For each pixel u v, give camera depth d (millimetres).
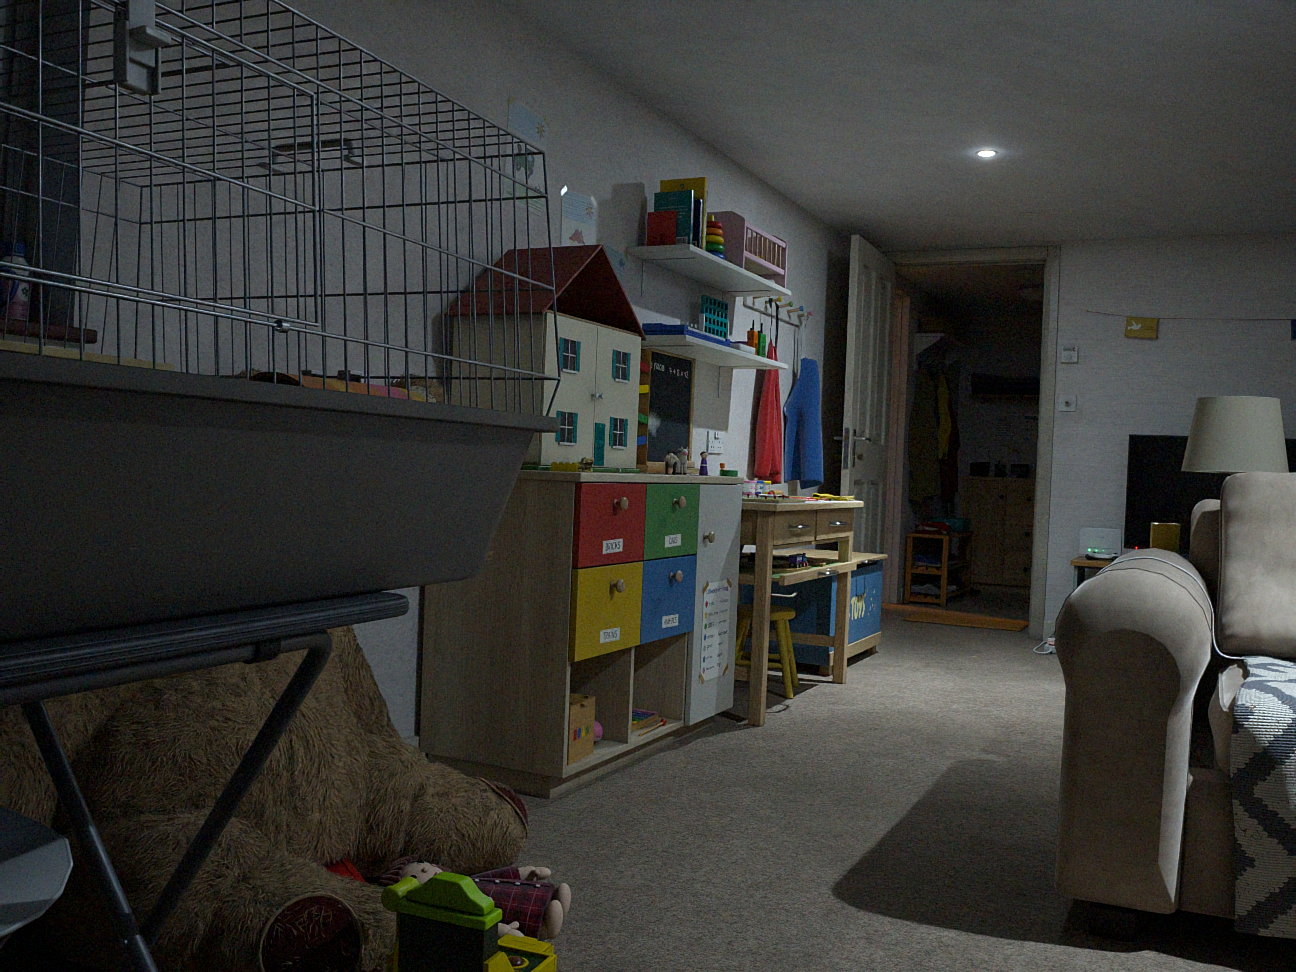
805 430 5387
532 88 3345
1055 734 3746
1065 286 5947
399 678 2919
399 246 2842
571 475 2764
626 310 3252
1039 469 5992
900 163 4641
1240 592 2473
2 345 903
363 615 933
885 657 5235
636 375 3294
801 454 5413
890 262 6215
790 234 5362
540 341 2854
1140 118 3899
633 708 3410
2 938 1598
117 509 716
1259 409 2850
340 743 1983
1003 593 8388
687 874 2322
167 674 790
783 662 4211
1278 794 1917
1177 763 1972
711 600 3500
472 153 3097
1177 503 5506
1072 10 3029
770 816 2740
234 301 2373
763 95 3873
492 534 1175
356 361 2721
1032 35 3221
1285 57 3256
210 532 799
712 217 4202
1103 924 2055
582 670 3149
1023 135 4174
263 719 1867
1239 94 3594
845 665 4540
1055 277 5954
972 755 3422
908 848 2536
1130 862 1990
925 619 6642
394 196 2816
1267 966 1937
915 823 2724
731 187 4708
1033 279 7149
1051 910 2185
